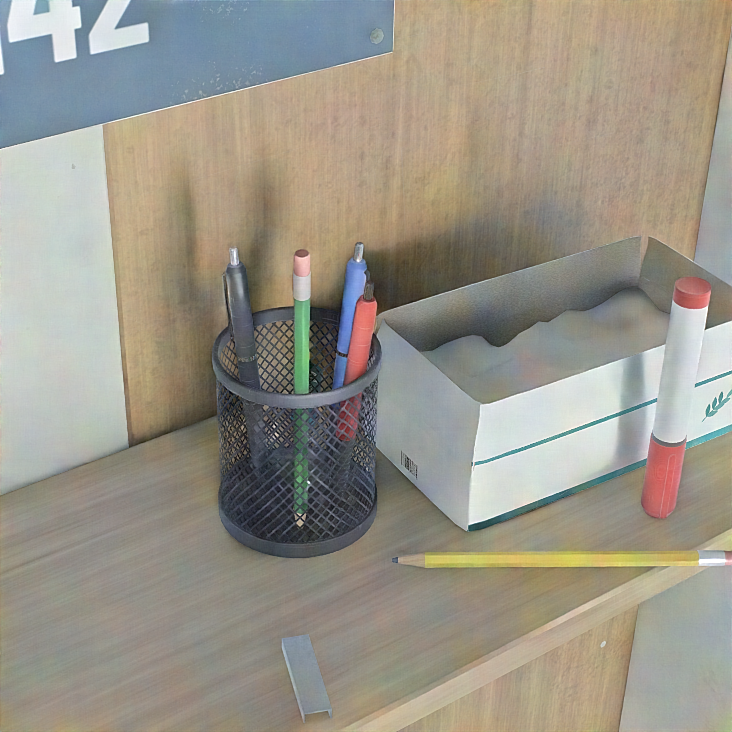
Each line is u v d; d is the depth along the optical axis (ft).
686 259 2.811
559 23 2.853
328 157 2.669
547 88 2.916
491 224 3.001
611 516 2.550
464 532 2.507
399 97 2.702
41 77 2.246
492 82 2.821
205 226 2.577
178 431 2.731
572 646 3.940
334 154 2.674
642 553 2.433
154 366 2.655
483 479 2.450
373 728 2.168
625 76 3.032
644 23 2.993
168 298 2.603
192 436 2.719
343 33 2.542
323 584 2.391
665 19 3.024
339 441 2.340
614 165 3.140
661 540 2.500
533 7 2.794
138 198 2.468
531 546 2.480
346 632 2.300
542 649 2.341
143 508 2.542
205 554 2.446
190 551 2.451
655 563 2.433
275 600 2.357
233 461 2.658
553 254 3.157
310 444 2.637
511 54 2.816
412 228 2.875
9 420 2.522
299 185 2.659
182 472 2.628
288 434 2.730
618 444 2.590
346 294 2.381
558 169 3.043
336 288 2.830
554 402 2.467
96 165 2.390
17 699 2.169
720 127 3.254
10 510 2.530
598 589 2.394
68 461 2.639
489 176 2.934
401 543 2.479
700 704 3.938
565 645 3.917
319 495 2.380
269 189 2.623
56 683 2.197
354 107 2.651
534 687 3.923
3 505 2.541
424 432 2.522
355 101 2.646
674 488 2.513
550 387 2.449
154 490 2.584
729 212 3.310
